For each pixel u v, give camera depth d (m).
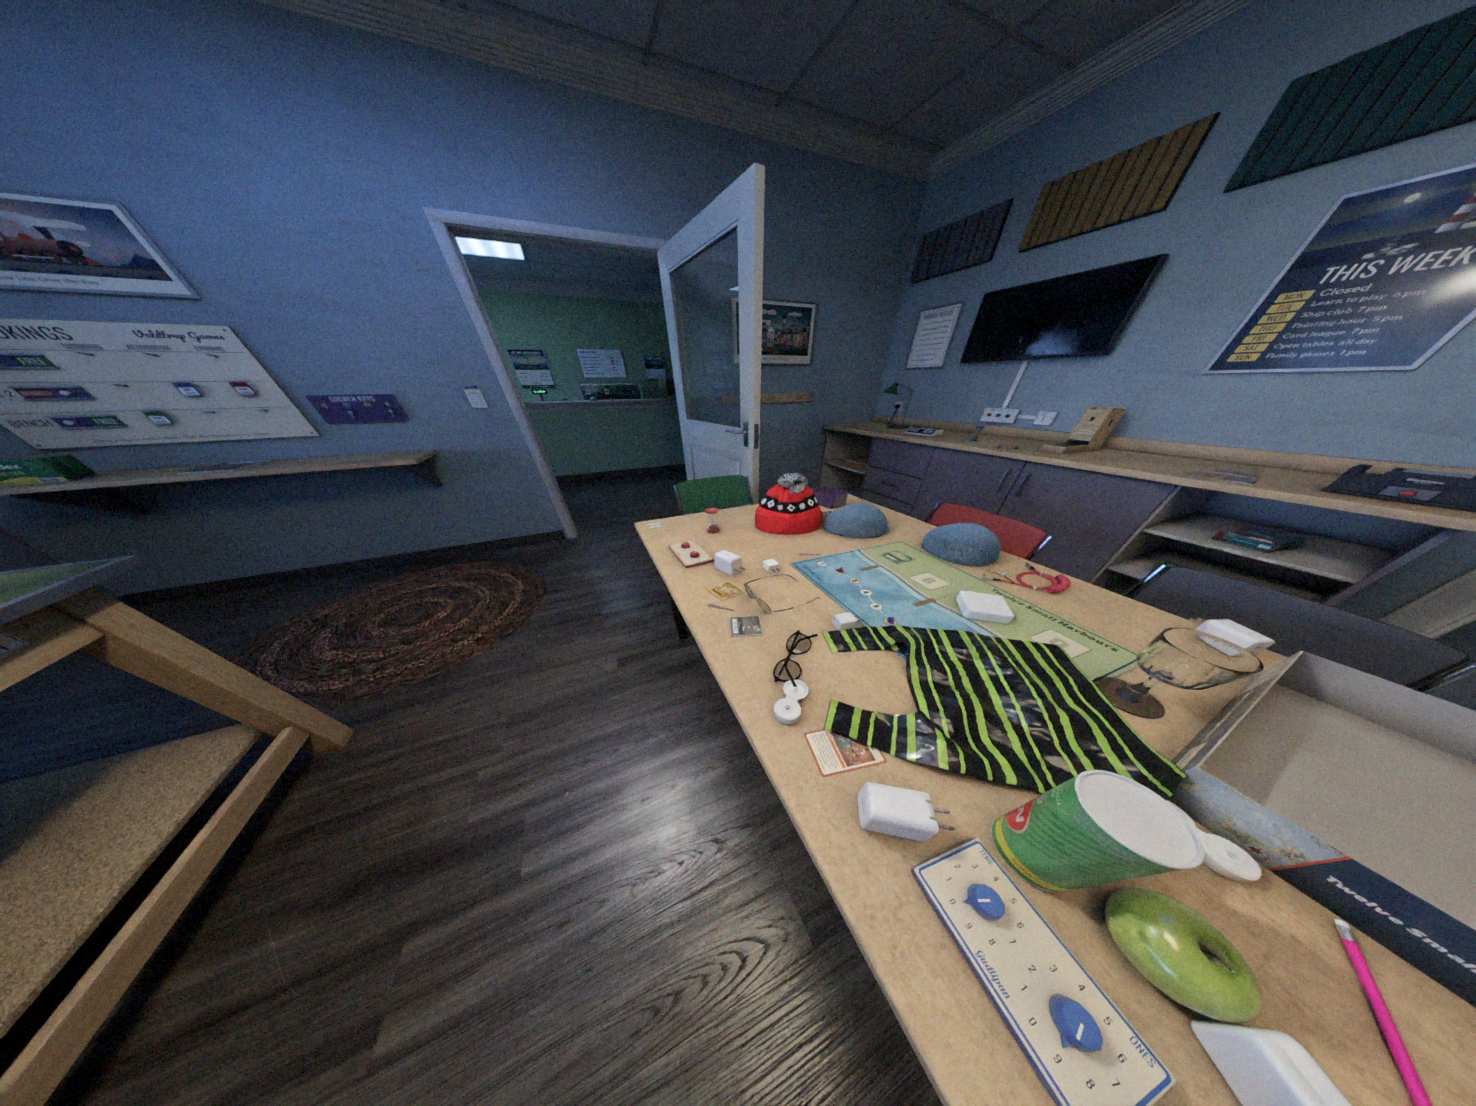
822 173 1.832
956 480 1.927
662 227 1.714
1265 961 0.275
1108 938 0.287
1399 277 1.017
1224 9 1.124
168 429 1.471
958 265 2.016
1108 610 0.695
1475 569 1.040
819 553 0.943
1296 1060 0.207
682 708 1.186
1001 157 1.729
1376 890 0.275
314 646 1.484
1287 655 0.684
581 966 0.662
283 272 1.360
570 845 0.836
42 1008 0.624
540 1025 0.601
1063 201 1.565
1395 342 1.048
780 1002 0.620
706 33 1.238
